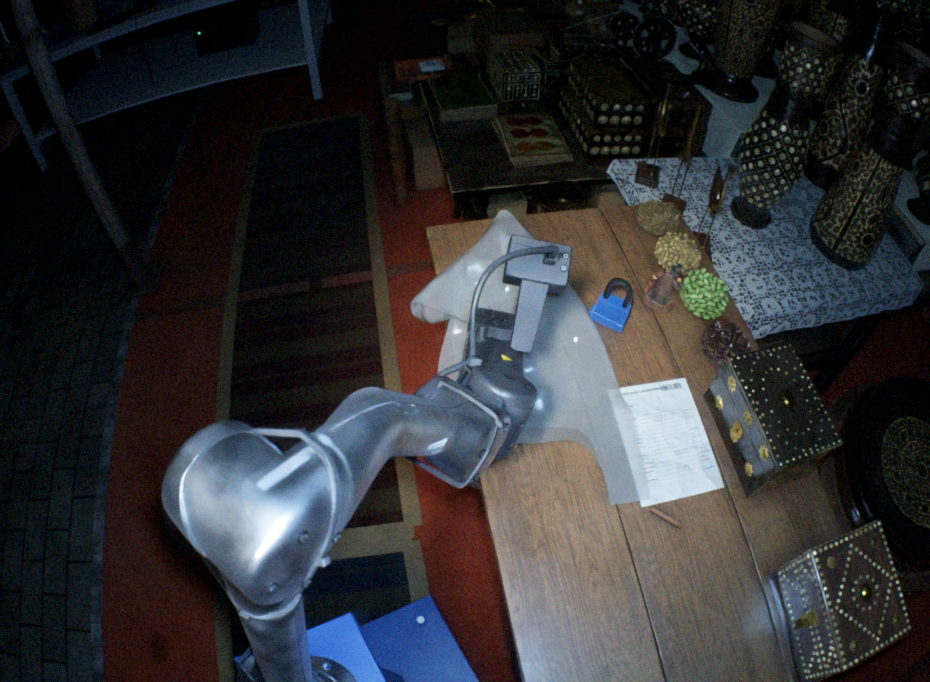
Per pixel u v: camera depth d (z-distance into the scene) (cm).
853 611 45.7
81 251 209.0
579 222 97.9
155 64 277.9
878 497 74.7
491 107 153.0
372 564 134.8
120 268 200.6
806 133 94.2
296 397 164.4
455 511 143.6
